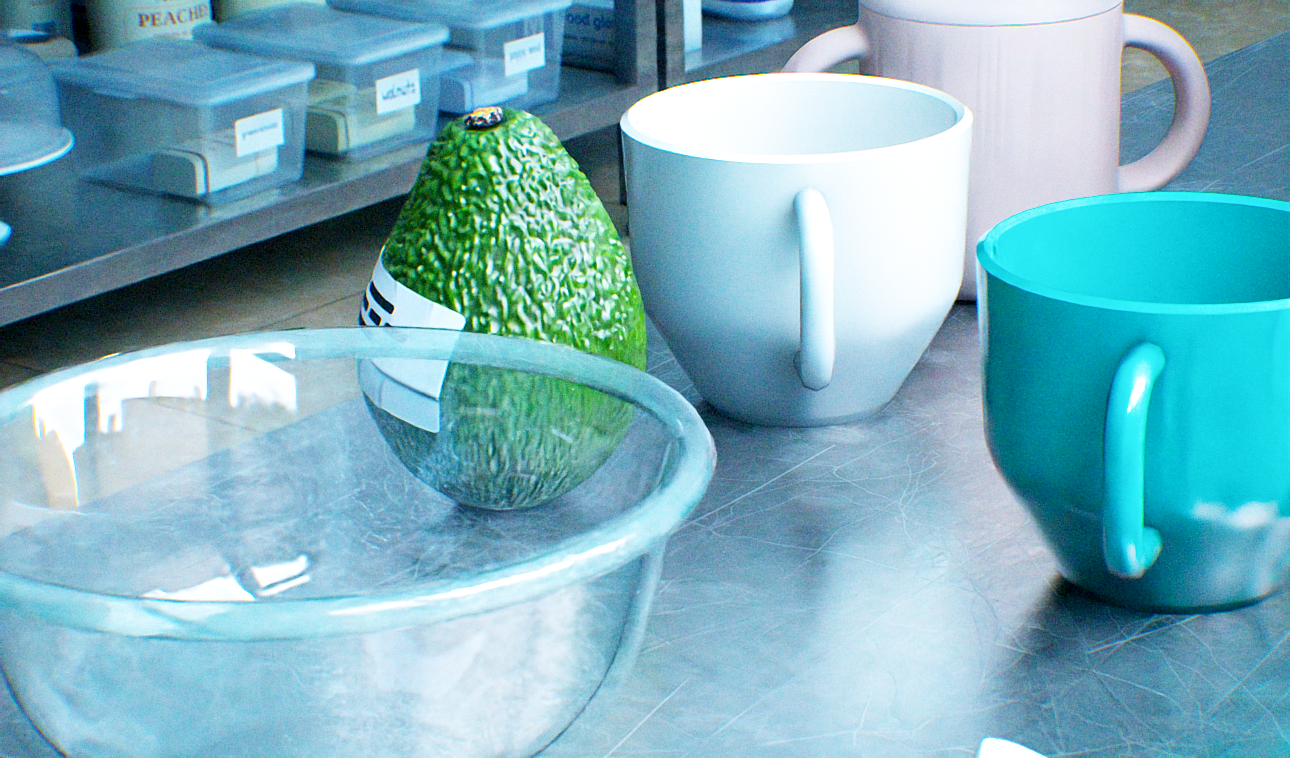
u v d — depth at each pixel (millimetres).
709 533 730
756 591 696
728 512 743
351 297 3782
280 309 3743
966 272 880
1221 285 718
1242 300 717
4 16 4099
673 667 659
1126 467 620
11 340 3654
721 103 833
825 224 738
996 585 696
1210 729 624
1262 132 1068
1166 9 5204
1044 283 711
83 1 4351
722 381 793
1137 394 620
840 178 757
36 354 3602
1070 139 869
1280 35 1207
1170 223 717
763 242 763
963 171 786
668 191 773
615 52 3932
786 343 774
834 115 837
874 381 792
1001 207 870
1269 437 647
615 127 4540
